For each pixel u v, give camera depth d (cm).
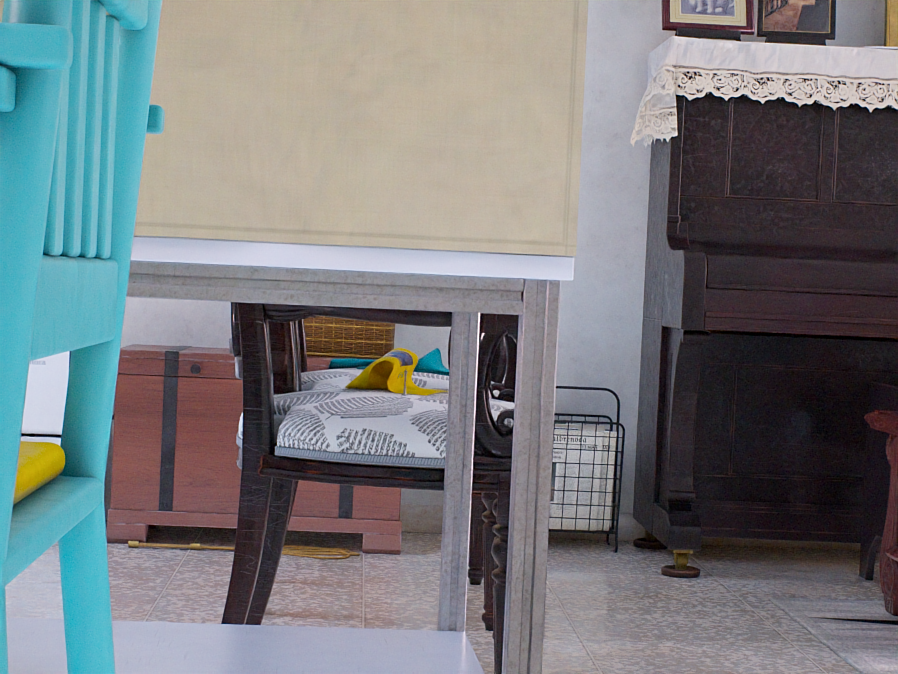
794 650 373.6
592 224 520.3
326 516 476.4
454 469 251.5
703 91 479.4
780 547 524.4
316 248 174.2
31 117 85.1
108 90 110.4
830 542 525.4
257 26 172.5
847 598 441.1
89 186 104.6
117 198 118.0
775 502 486.8
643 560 487.2
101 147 110.4
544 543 178.0
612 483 498.8
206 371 473.8
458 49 173.7
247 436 311.5
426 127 173.6
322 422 305.3
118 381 473.0
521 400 177.3
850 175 487.5
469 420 251.4
